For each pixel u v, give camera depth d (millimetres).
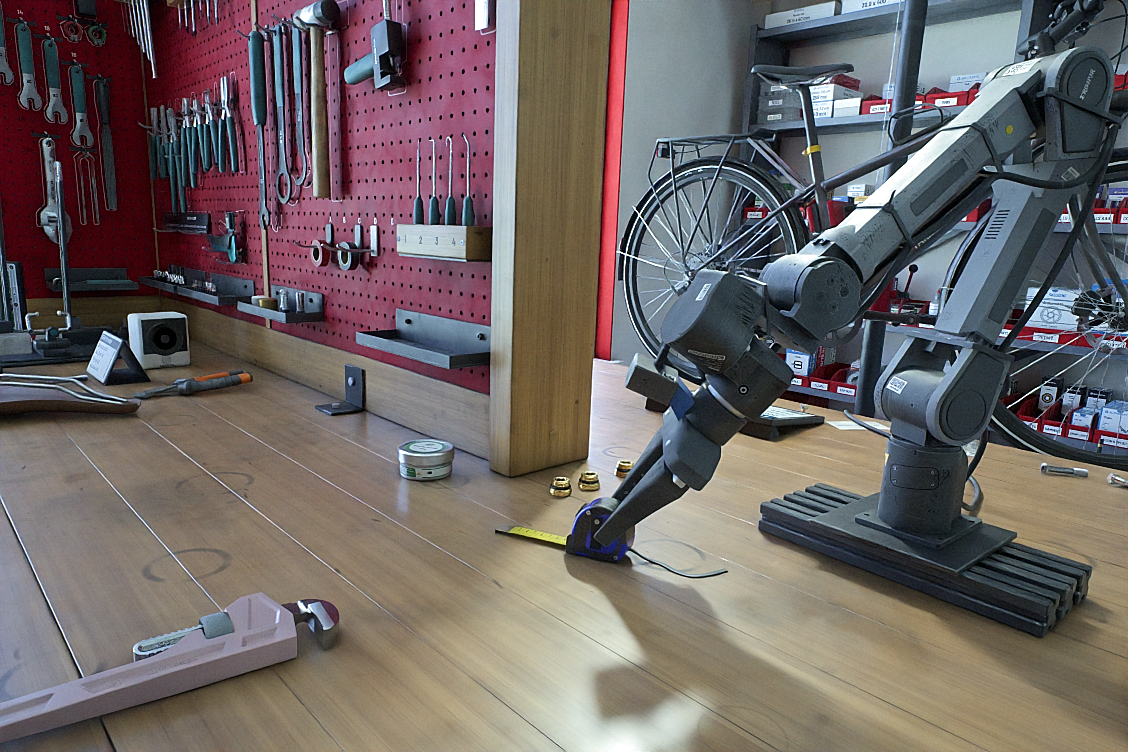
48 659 509
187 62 1666
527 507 820
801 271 596
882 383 707
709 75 3693
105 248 1931
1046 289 646
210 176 1641
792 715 478
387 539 724
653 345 2548
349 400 1243
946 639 577
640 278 3615
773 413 1205
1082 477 1000
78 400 1128
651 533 761
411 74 1012
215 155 1540
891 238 611
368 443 1038
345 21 1127
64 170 1841
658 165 3557
